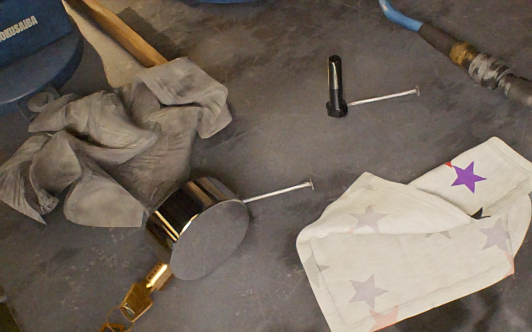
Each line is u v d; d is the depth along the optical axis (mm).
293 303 495
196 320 495
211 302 503
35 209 549
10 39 653
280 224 541
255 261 522
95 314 507
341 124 604
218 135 612
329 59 568
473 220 503
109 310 508
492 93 608
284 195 560
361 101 614
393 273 499
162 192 564
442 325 470
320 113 615
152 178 569
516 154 553
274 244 530
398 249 512
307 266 509
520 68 624
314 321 484
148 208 544
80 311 510
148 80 589
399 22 658
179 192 480
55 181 574
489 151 557
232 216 495
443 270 496
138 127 570
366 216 524
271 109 625
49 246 552
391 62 648
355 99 622
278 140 600
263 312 493
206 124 604
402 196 532
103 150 540
